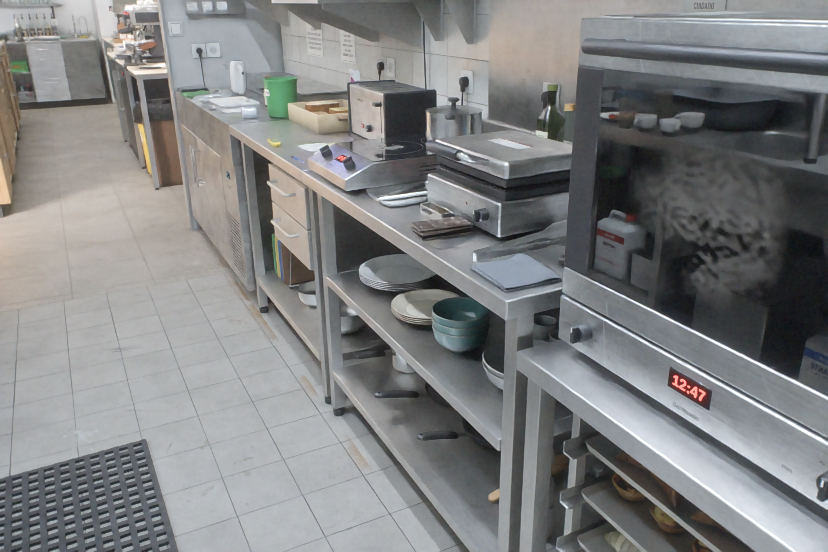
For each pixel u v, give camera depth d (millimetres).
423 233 1567
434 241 1572
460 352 1786
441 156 1752
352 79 2730
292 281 3154
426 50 2791
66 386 2768
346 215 2438
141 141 6222
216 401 2647
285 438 2417
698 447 1013
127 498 2124
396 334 1911
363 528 2003
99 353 3022
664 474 999
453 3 2388
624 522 1255
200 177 4012
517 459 1437
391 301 2118
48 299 3579
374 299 2134
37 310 3453
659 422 1073
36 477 2227
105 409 2608
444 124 2128
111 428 2492
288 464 2283
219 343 3092
